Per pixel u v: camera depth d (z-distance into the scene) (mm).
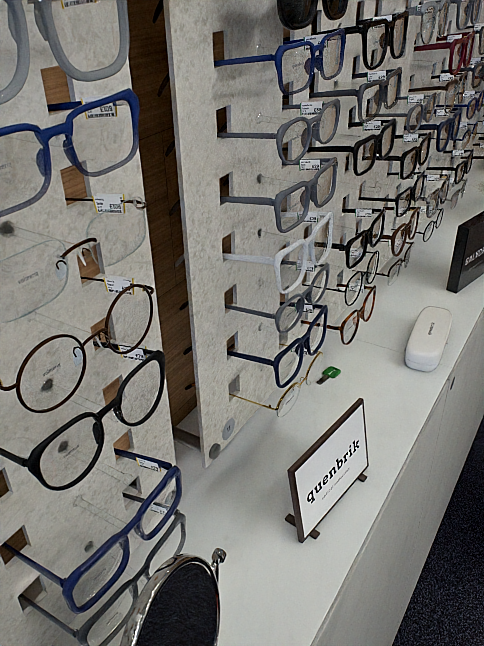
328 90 692
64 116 372
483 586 1624
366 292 1137
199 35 464
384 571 885
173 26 436
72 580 412
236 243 603
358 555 677
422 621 1545
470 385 1274
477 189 1593
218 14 477
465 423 1430
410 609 1573
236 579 628
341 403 864
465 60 957
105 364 474
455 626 1531
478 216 1098
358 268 972
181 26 443
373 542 725
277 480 743
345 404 862
